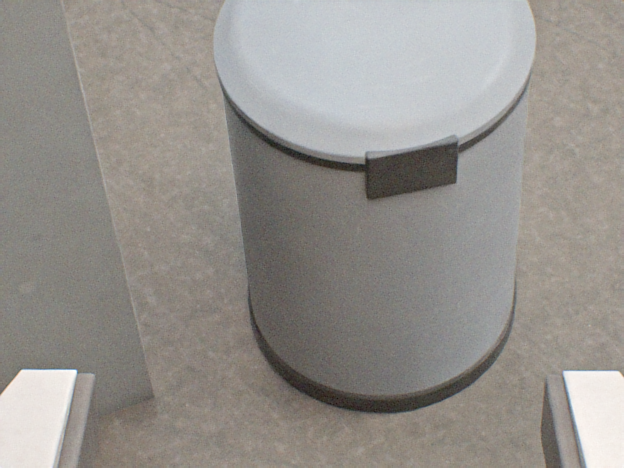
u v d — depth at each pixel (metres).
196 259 1.622
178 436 1.500
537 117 1.711
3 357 1.396
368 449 1.482
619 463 0.166
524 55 1.269
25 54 1.154
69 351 1.425
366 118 1.223
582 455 0.169
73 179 1.267
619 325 1.549
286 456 1.482
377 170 1.230
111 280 1.375
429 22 1.261
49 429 0.172
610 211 1.631
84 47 1.807
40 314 1.373
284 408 1.512
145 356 1.555
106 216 1.313
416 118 1.223
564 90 1.732
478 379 1.521
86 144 1.244
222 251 1.626
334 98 1.232
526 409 1.498
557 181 1.658
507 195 1.354
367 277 1.345
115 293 1.390
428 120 1.223
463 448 1.477
